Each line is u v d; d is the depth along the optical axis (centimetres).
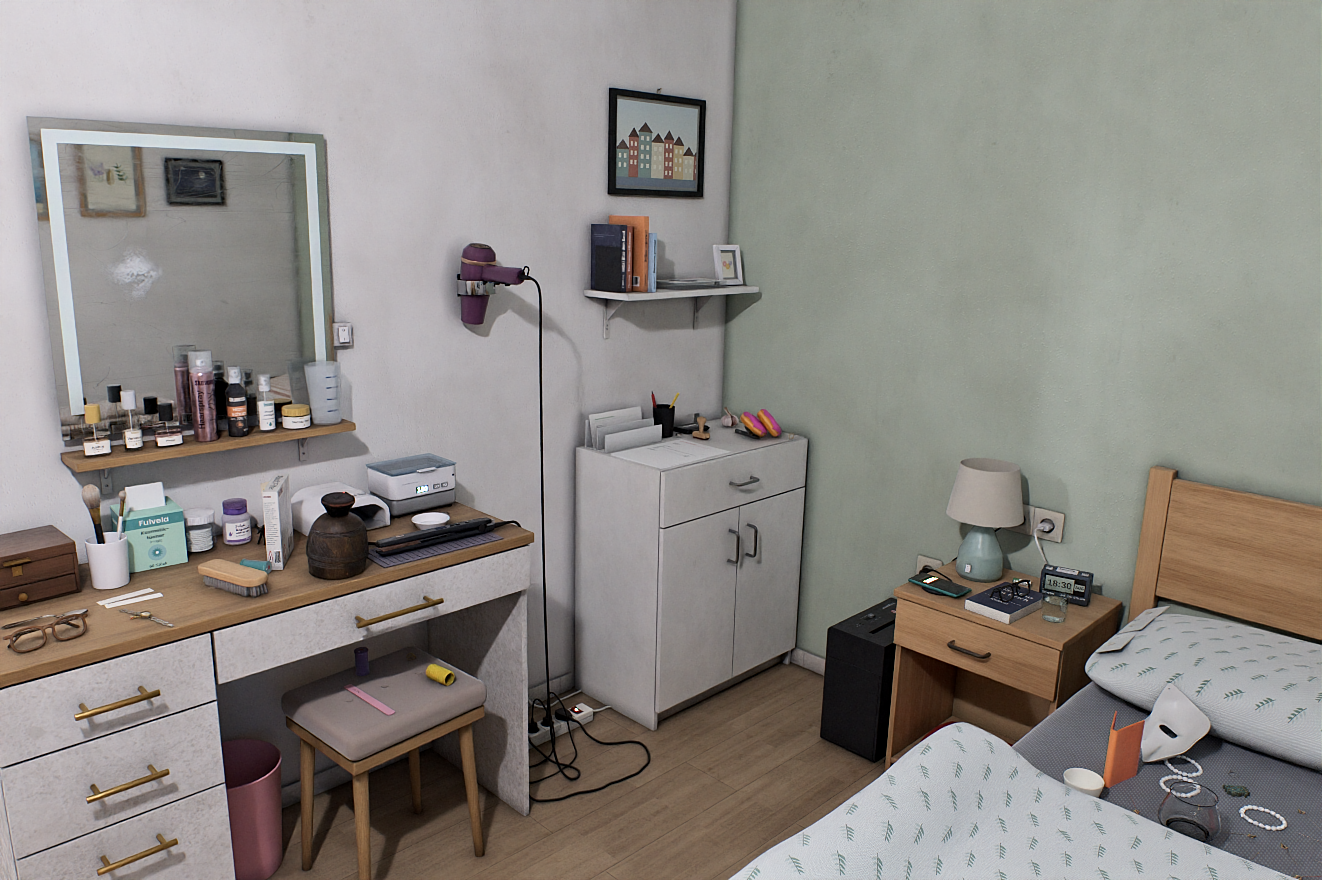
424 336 251.8
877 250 287.4
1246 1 210.9
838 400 305.3
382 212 237.3
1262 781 179.3
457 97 246.0
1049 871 138.8
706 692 307.3
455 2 240.7
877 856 134.5
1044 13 242.7
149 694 167.2
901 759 155.6
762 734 287.0
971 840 144.7
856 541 308.2
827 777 265.5
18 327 187.0
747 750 278.2
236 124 209.2
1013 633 229.7
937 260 274.1
